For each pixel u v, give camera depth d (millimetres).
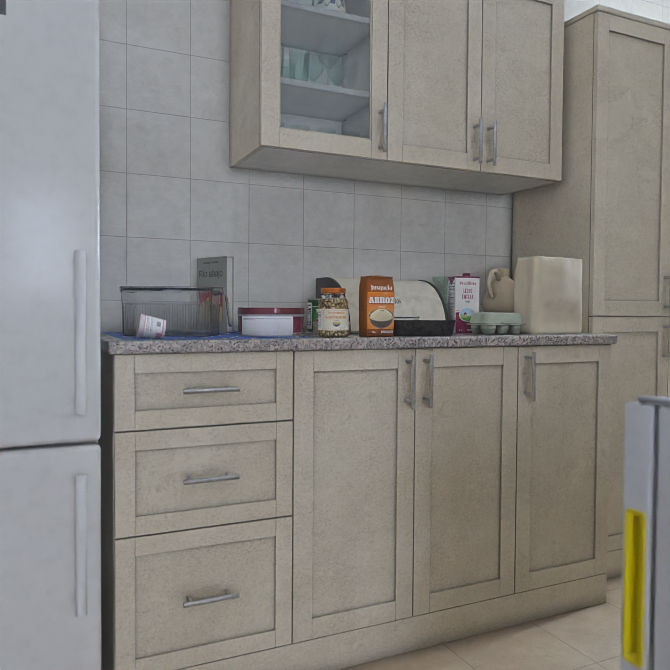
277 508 1691
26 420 1376
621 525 2434
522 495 2037
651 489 841
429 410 1881
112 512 1551
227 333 1982
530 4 2324
